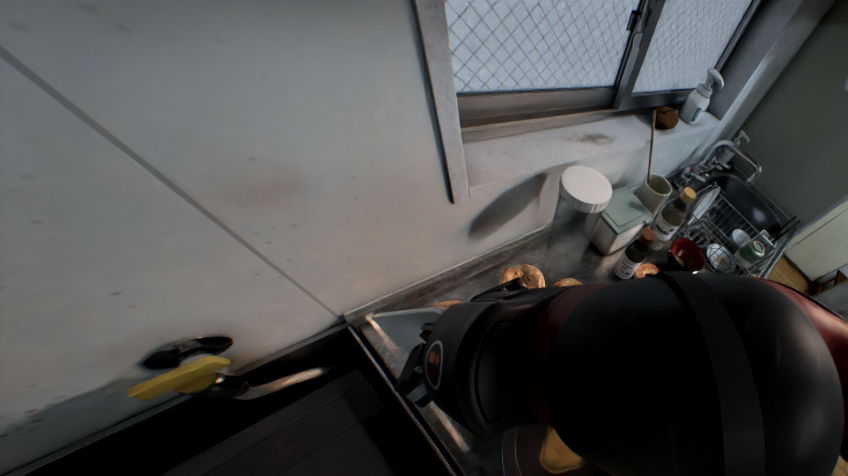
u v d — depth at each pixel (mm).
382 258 378
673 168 967
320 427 385
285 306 331
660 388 84
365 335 420
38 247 179
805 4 714
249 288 287
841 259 2326
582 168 473
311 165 246
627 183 780
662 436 82
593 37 495
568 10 428
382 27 213
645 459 87
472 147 427
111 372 258
